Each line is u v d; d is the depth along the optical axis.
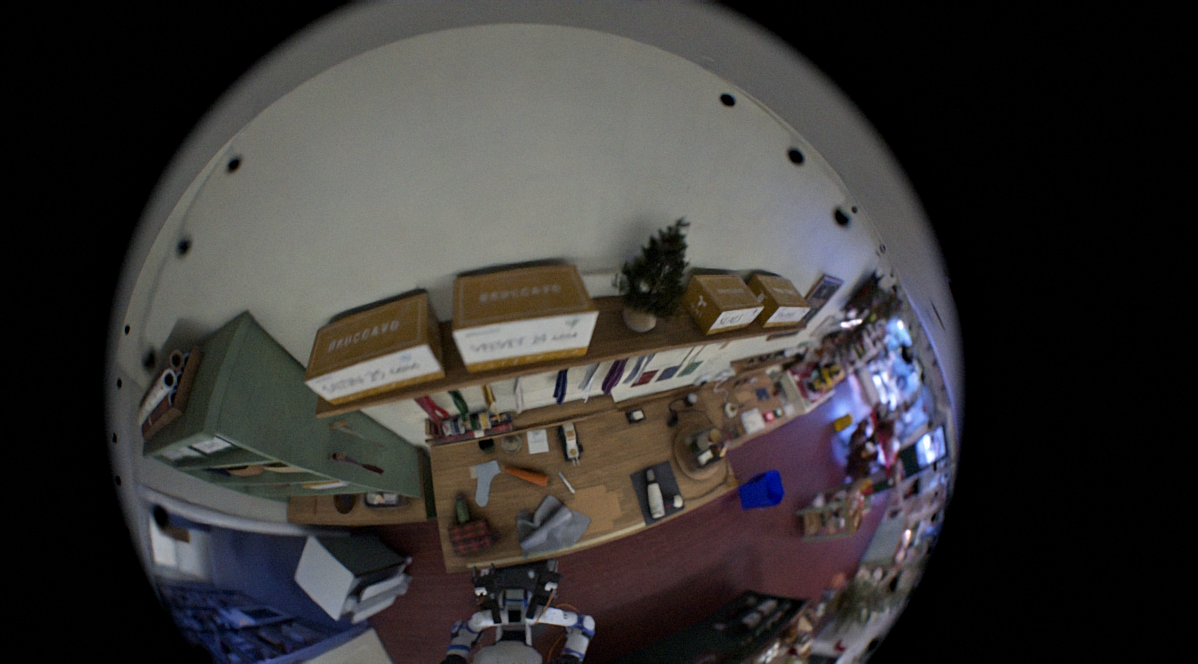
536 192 0.377
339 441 0.718
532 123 0.258
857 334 1.346
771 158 0.257
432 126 0.229
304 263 0.346
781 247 0.521
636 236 0.495
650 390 1.427
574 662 0.610
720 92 0.157
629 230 0.479
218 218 0.144
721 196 0.388
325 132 0.162
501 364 0.540
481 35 0.101
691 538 1.853
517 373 0.545
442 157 0.282
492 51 0.132
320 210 0.276
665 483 1.281
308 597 1.417
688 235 0.498
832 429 2.231
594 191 0.388
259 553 1.505
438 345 0.529
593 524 1.197
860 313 0.881
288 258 0.318
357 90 0.125
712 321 0.560
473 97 0.202
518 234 0.453
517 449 1.377
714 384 1.602
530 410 1.201
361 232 0.350
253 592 1.188
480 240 0.447
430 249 0.434
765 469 2.093
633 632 1.474
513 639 0.845
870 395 2.443
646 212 0.438
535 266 0.535
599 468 1.337
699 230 0.484
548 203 0.401
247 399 0.351
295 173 0.192
